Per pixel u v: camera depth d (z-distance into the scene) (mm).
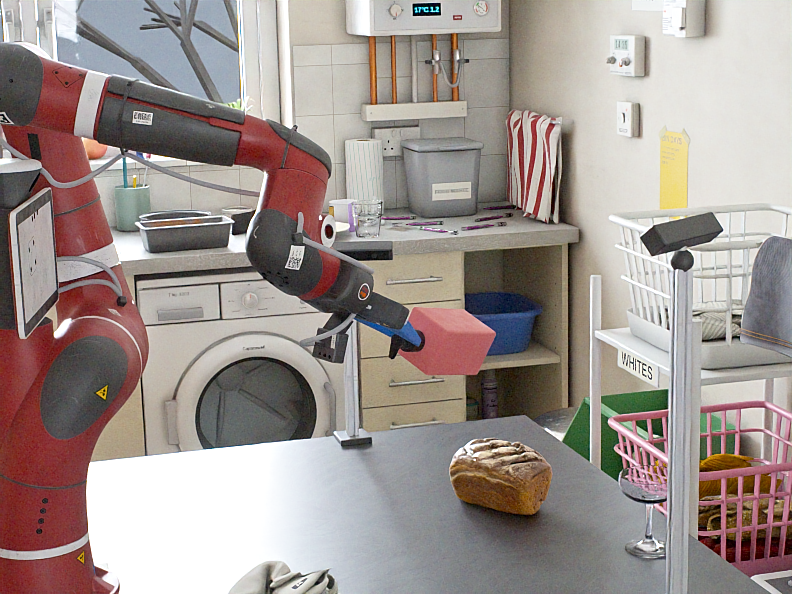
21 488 1939
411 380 4112
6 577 1978
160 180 4372
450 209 4365
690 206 3475
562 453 2662
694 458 2594
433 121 4561
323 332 2041
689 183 3471
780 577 2621
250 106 4455
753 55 3133
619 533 2266
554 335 4312
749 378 2616
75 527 1992
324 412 4020
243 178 4437
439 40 4523
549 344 4357
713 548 2768
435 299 4085
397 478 2549
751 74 3148
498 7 4252
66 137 2089
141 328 2127
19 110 1896
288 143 1932
